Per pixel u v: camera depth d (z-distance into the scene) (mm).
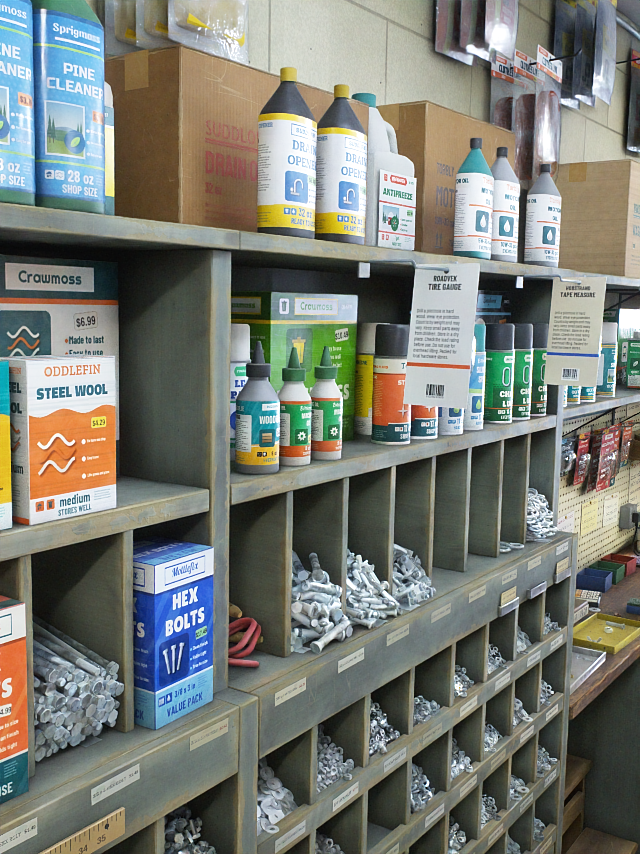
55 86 975
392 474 1590
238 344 1418
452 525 1853
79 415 1033
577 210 2575
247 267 1656
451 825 1917
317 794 1412
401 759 1584
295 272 1769
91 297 1202
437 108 1862
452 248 1960
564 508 3128
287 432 1384
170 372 1231
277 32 1758
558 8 2747
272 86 1454
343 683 1415
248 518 1396
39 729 1031
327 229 1397
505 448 2085
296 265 1612
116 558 1110
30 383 977
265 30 1730
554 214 2063
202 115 1341
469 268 1467
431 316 1501
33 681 1014
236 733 1214
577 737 3044
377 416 1636
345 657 1413
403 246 1799
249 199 1435
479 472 1968
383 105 1883
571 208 2583
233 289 1631
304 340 1535
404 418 1632
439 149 1882
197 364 1203
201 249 1184
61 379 1009
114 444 1078
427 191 1859
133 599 1138
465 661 1864
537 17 2682
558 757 2235
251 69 1413
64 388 1013
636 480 3748
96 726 1089
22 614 965
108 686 1101
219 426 1213
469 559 1948
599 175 2532
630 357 2855
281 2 1760
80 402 1033
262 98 1438
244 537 1404
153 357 1245
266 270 1699
